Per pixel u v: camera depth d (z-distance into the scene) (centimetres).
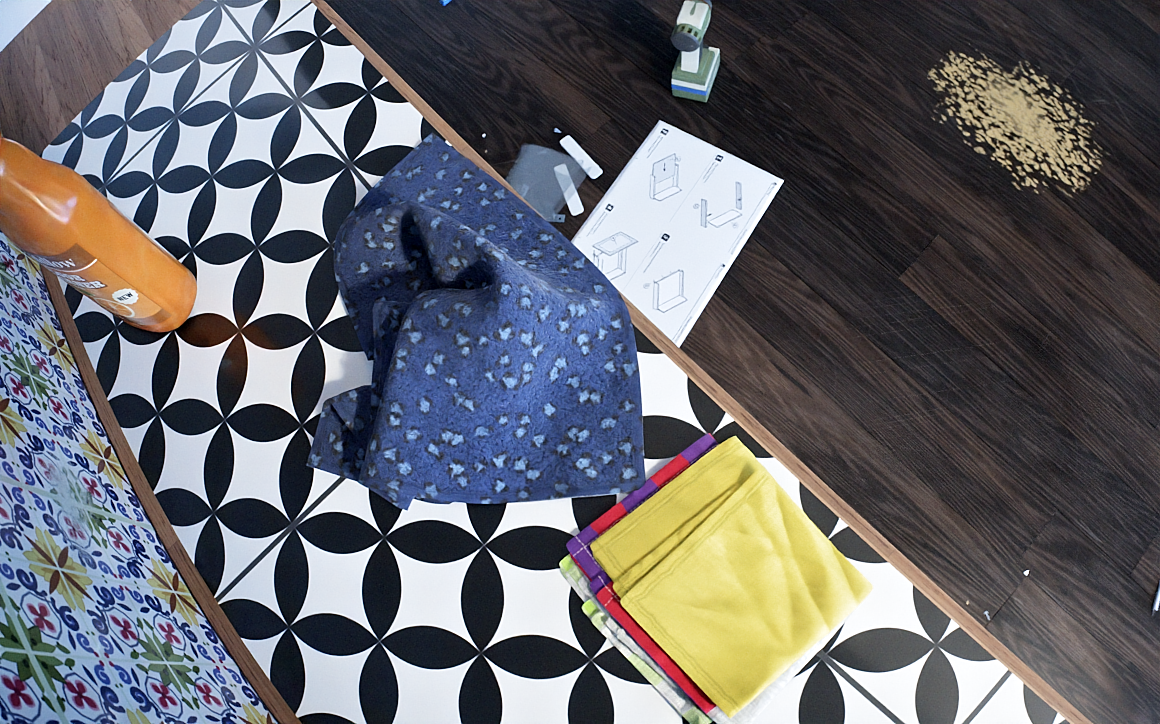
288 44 65.7
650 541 46.7
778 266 156.2
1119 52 177.8
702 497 47.7
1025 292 152.3
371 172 59.4
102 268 44.1
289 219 58.0
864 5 183.5
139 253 47.4
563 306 50.8
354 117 61.7
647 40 180.2
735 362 148.5
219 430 51.1
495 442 49.1
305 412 51.6
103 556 38.4
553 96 174.5
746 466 48.7
